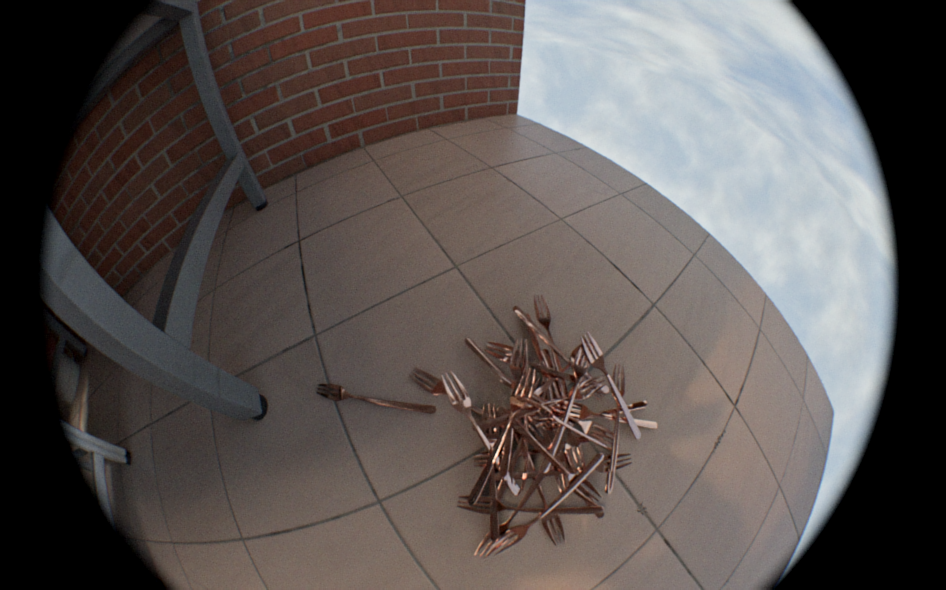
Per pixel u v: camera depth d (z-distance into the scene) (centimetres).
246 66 39.8
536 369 37.1
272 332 40.1
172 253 57.4
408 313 43.2
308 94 61.1
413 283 47.1
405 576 18.1
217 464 23.0
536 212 60.1
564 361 37.7
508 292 45.8
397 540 21.7
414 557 20.2
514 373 34.2
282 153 70.6
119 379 23.9
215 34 23.7
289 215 62.6
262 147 63.9
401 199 63.7
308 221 60.1
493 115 108.5
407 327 41.6
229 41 29.2
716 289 45.6
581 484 26.1
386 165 76.7
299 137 70.6
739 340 36.7
